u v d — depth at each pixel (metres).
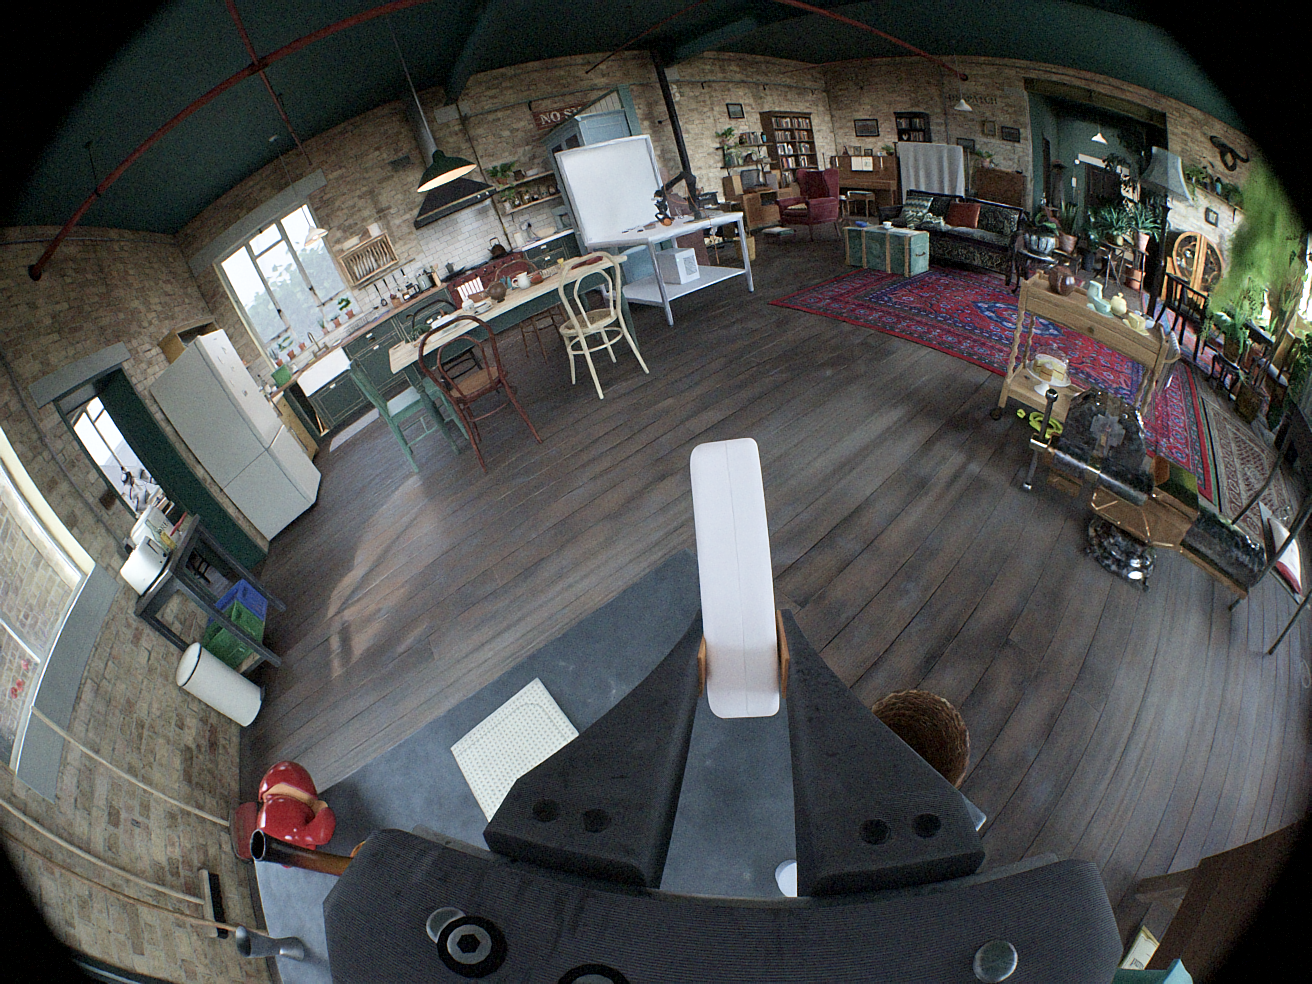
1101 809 0.542
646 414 2.373
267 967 0.552
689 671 0.098
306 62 1.038
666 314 3.232
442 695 1.403
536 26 2.125
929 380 2.008
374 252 3.522
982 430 1.643
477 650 1.515
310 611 1.958
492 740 0.441
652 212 3.619
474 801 0.395
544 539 1.853
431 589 1.816
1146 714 0.621
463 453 2.657
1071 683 0.827
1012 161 3.442
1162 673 0.657
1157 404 1.361
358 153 2.808
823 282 3.444
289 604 2.072
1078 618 0.940
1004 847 0.630
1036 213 4.093
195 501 2.032
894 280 3.244
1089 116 2.378
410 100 2.601
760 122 5.050
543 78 3.294
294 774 0.378
